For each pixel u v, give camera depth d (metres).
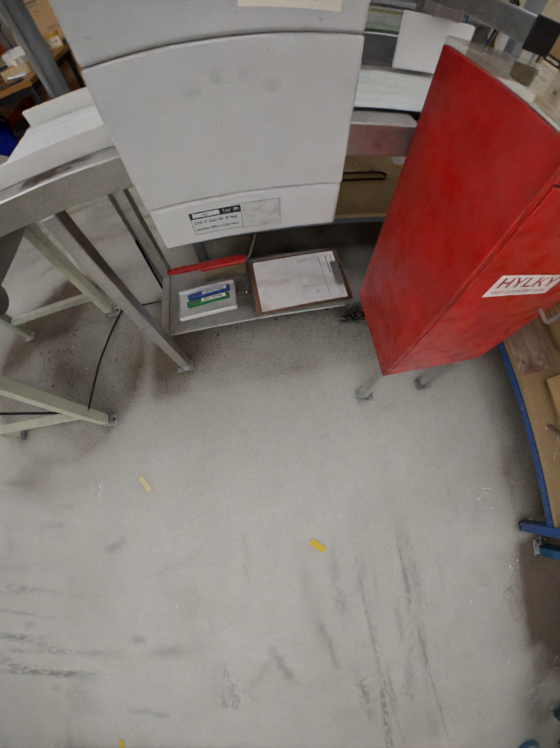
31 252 1.282
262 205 0.406
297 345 1.173
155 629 0.814
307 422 1.086
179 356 0.988
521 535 0.982
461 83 0.232
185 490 0.986
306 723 0.726
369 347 1.188
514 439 1.104
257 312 0.939
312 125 0.291
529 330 1.013
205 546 0.931
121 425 1.038
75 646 0.744
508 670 0.794
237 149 0.305
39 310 0.985
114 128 0.228
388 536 0.976
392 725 0.726
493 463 1.070
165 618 0.832
